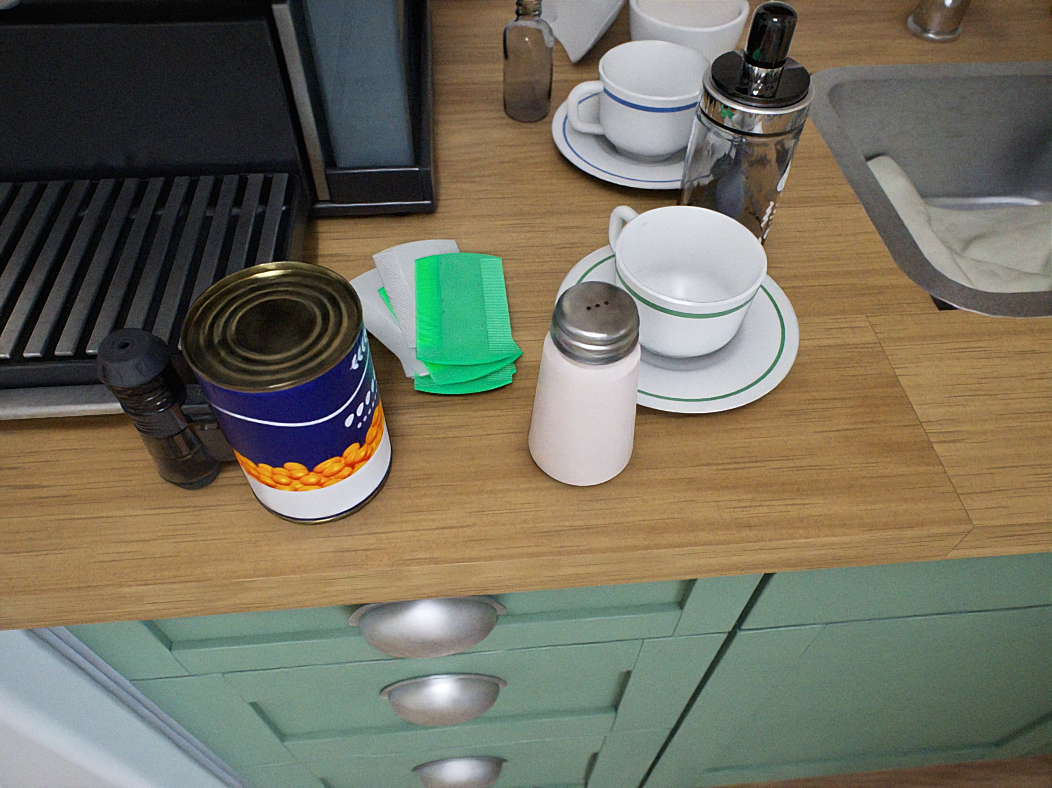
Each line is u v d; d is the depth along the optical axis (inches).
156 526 15.02
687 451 16.45
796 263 20.41
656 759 35.65
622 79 23.08
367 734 27.84
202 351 12.38
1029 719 36.60
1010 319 19.24
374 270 19.11
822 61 27.38
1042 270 27.69
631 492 15.76
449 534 15.05
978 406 17.42
